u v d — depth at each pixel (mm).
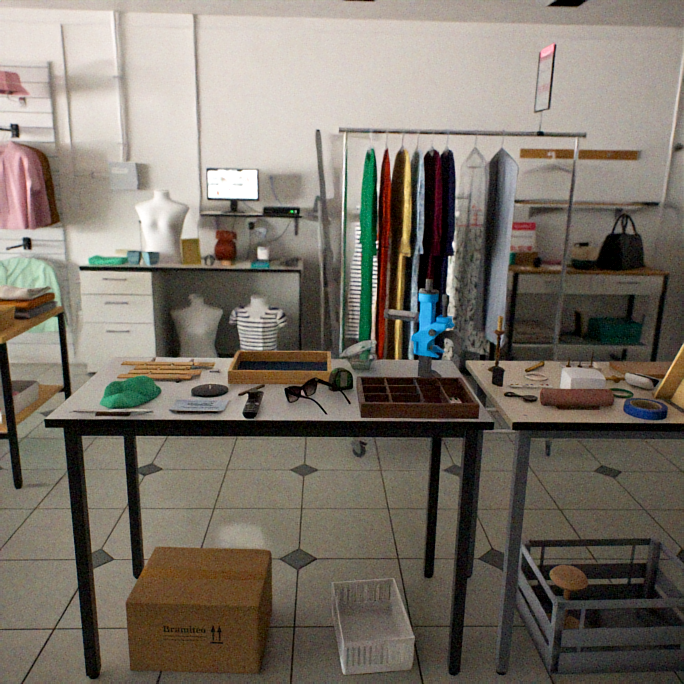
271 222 4893
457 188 4874
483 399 2306
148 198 4820
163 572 2088
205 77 4621
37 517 2863
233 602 1950
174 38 4551
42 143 4681
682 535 2826
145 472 3304
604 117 4779
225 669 1994
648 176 4897
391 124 4742
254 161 4777
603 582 2486
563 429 1772
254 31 4556
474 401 1788
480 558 2624
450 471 3383
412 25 4579
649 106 4770
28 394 3326
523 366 2276
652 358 4748
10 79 4312
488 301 3484
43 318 3346
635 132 4813
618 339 4826
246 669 1992
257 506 2990
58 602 2309
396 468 3404
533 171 4860
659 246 5036
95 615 1935
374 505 3021
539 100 3378
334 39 4585
